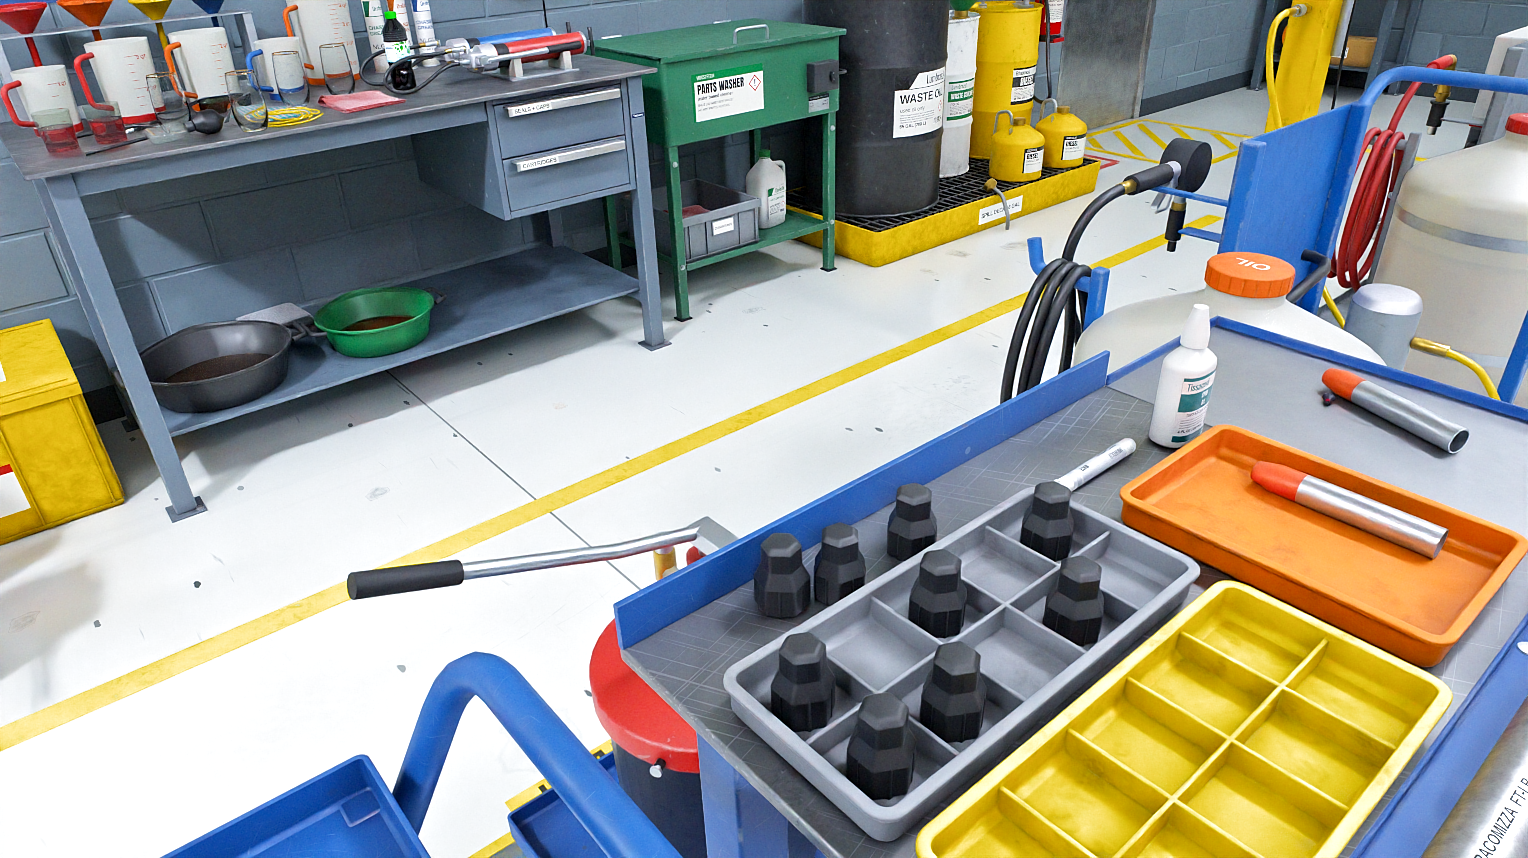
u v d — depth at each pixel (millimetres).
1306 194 1897
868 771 550
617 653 1282
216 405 2517
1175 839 530
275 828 610
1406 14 6288
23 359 2467
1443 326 2285
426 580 928
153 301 2894
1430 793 550
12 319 2681
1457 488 824
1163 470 814
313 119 2353
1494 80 1765
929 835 509
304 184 3050
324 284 3205
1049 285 1663
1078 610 652
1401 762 539
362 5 2853
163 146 2160
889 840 536
